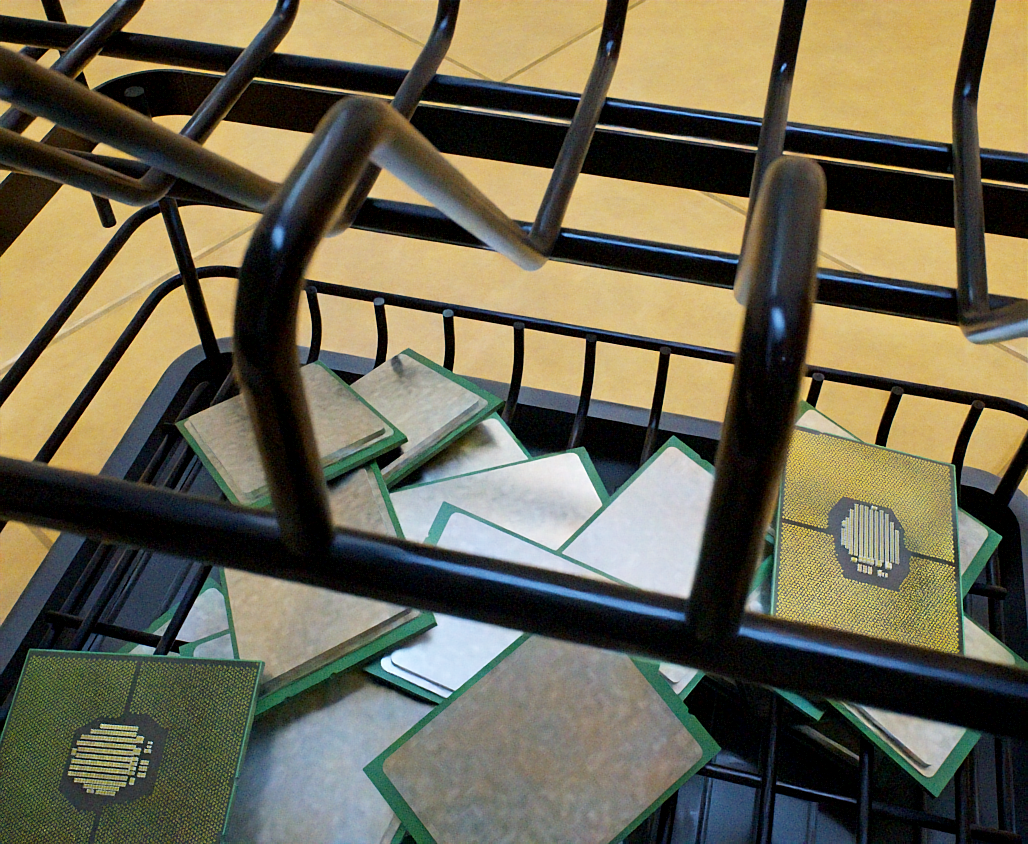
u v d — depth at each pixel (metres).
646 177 0.330
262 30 0.192
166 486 0.367
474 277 0.498
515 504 0.345
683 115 0.182
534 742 0.282
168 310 0.484
